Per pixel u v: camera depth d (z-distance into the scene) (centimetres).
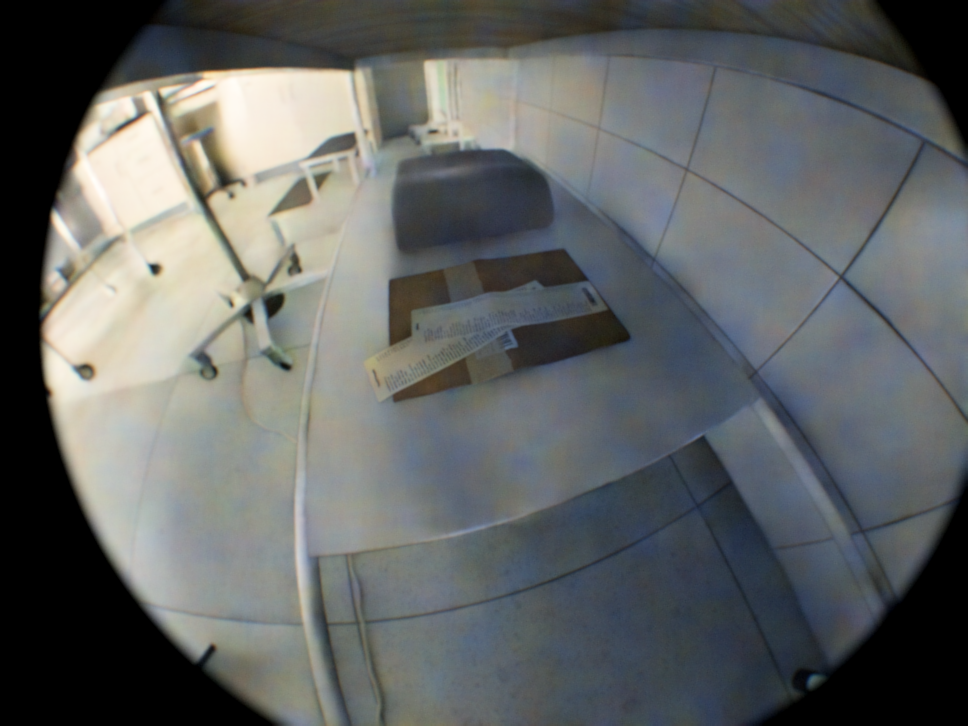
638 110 47.2
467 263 44.2
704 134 35.8
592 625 28.0
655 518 39.3
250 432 44.6
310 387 30.1
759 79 23.7
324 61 40.0
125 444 33.0
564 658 24.6
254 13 11.7
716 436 46.3
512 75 81.4
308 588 15.5
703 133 35.9
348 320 36.2
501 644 26.1
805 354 28.4
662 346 34.8
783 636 20.4
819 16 8.0
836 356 24.0
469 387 30.3
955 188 7.9
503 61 104.6
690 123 37.4
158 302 70.2
